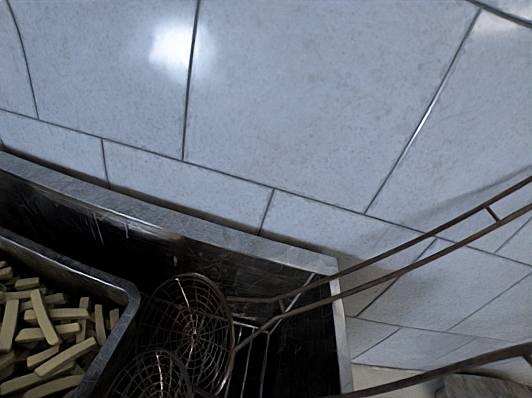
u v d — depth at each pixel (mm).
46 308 214
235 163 210
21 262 261
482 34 121
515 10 111
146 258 290
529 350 88
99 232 277
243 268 268
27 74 185
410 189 197
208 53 160
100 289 253
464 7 115
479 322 307
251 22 145
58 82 186
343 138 182
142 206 228
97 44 164
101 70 176
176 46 160
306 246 256
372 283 179
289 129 185
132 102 190
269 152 199
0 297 209
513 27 115
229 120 188
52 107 203
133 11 147
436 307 293
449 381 375
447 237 220
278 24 143
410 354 394
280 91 169
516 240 208
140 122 200
